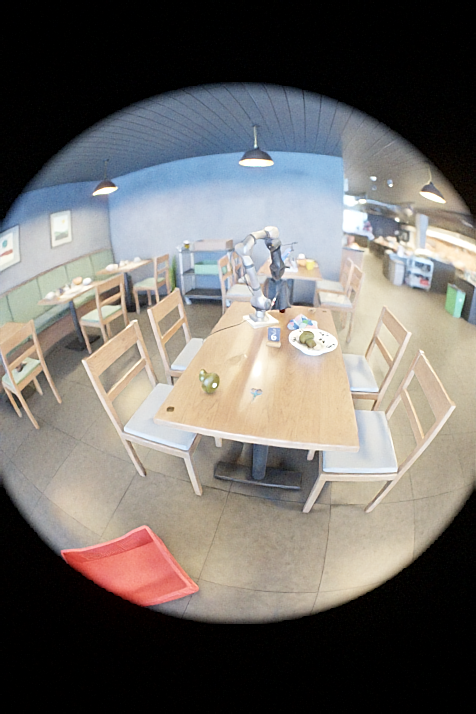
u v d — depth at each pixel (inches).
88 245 139.80
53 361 99.30
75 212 116.94
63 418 68.06
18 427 59.87
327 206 121.12
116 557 32.35
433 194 57.21
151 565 32.68
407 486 45.72
